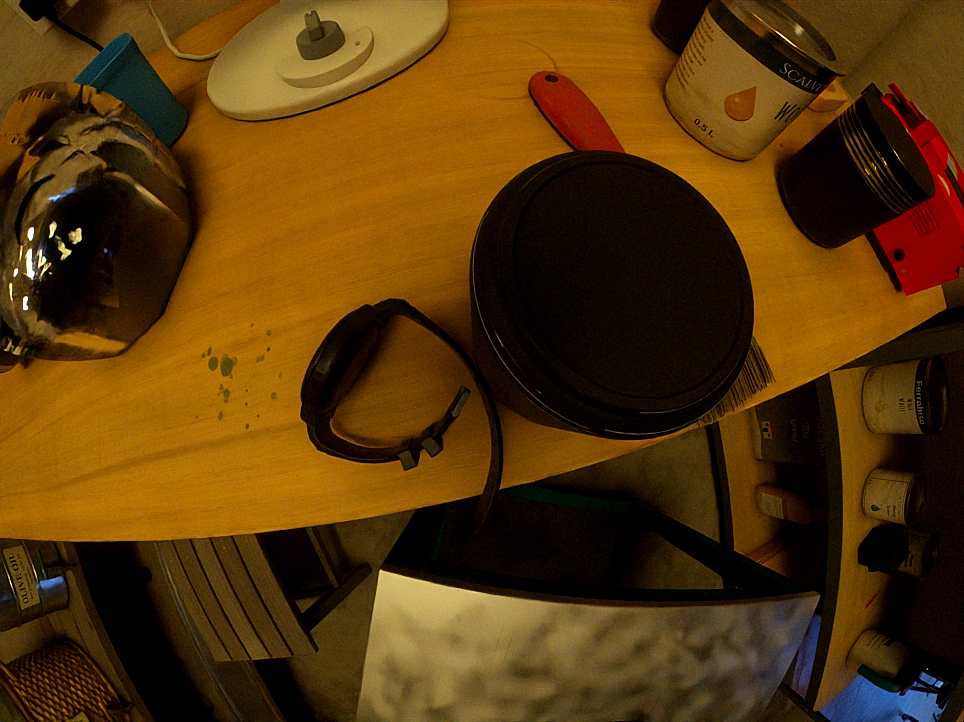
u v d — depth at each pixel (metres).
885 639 0.332
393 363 0.173
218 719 0.672
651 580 0.983
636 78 0.189
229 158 0.189
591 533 1.005
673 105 0.177
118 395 0.175
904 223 0.131
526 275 0.072
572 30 0.195
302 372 0.173
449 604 0.285
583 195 0.074
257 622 0.565
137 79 0.122
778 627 0.268
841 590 0.433
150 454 0.171
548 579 0.994
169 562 0.578
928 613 0.295
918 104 0.203
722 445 0.904
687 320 0.071
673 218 0.073
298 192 0.183
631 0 0.202
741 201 0.178
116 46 0.106
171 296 0.180
